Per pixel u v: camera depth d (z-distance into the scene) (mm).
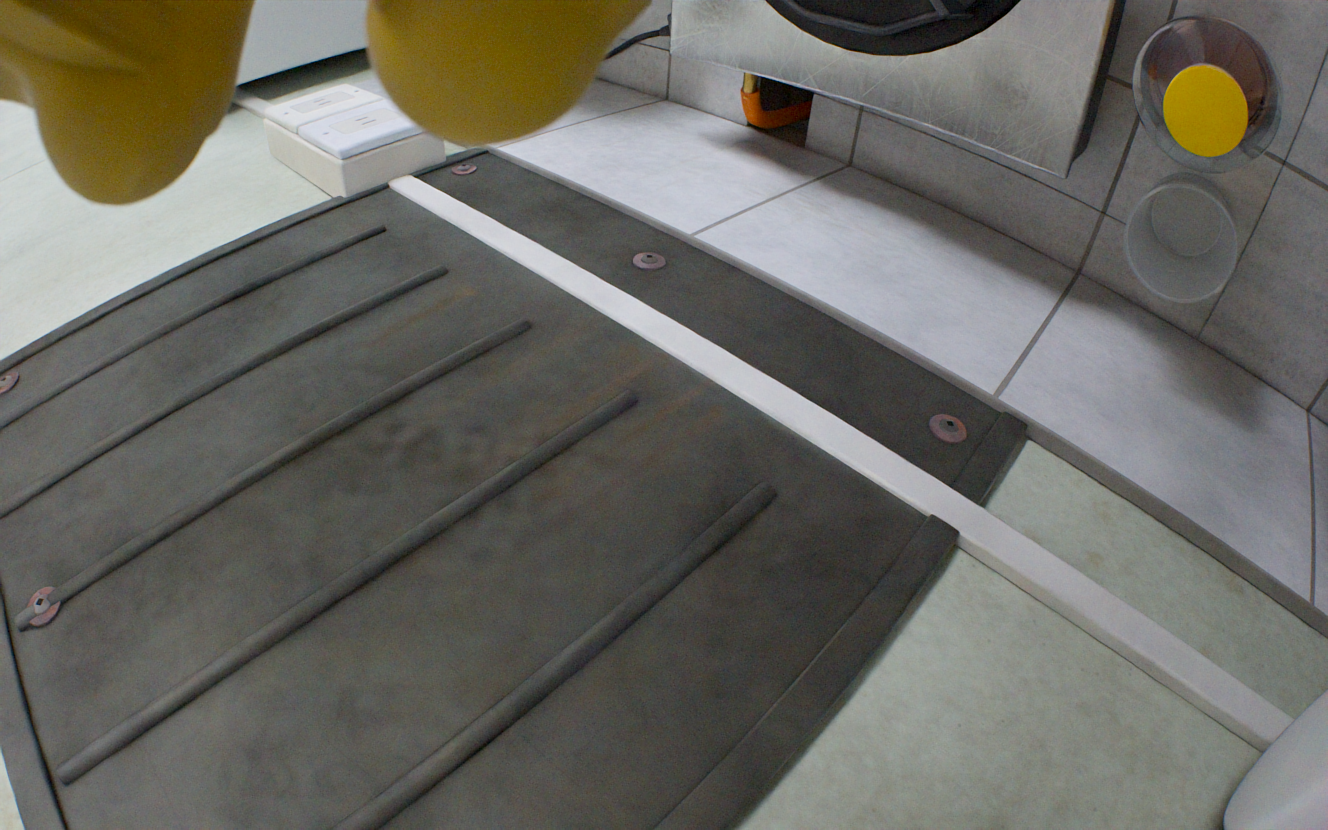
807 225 428
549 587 230
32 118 737
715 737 193
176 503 240
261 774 168
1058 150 322
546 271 372
